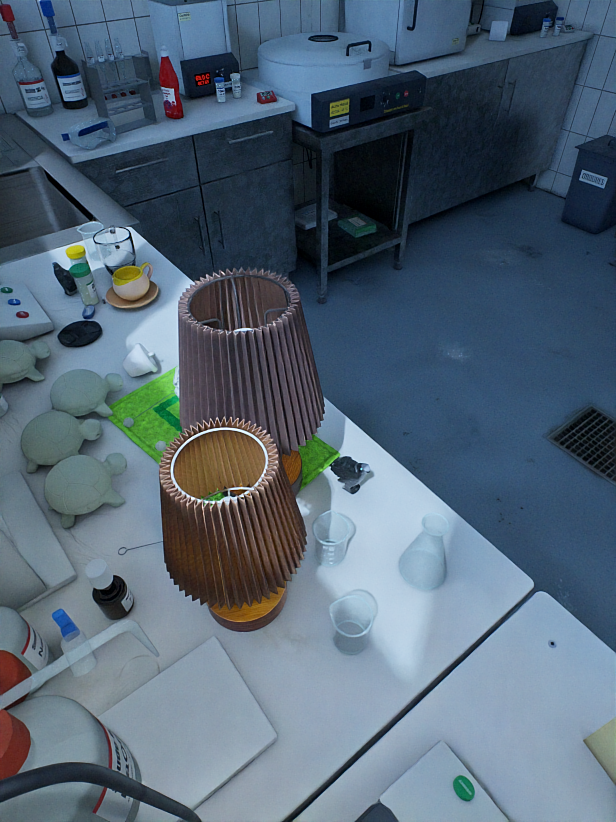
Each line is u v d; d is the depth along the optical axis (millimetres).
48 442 762
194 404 575
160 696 559
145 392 904
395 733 542
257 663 592
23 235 1753
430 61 2542
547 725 546
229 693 560
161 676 573
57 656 600
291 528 511
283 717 554
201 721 541
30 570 607
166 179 1972
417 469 1924
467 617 626
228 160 2080
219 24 2081
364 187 2961
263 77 2259
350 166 2977
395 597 645
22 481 763
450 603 639
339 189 3142
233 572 480
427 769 480
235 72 2175
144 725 539
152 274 1186
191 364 552
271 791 509
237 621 595
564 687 571
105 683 580
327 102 2045
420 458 1961
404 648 602
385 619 626
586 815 492
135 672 587
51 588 647
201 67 2090
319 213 2357
